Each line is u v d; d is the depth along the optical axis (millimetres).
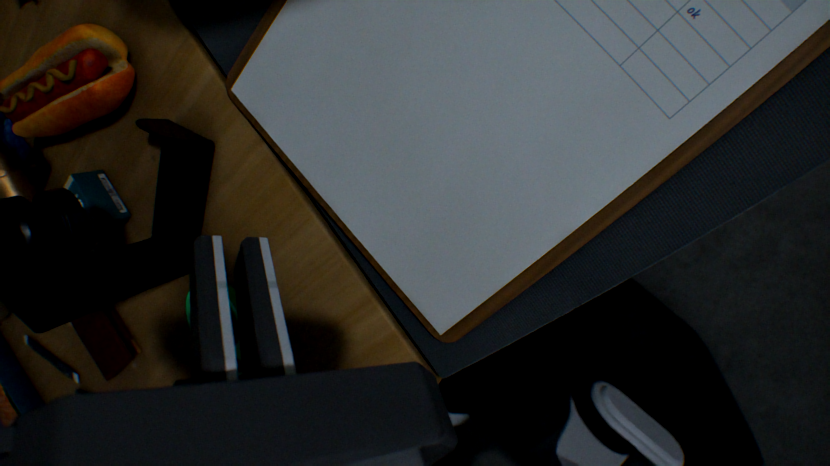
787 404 906
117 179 370
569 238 233
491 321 265
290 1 262
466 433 1252
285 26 267
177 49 311
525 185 234
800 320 862
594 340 876
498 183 240
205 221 338
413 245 268
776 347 892
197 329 132
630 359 857
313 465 105
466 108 237
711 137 196
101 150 370
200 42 308
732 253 888
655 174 210
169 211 332
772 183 193
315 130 276
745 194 199
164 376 410
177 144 313
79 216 246
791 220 830
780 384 903
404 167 259
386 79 250
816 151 183
